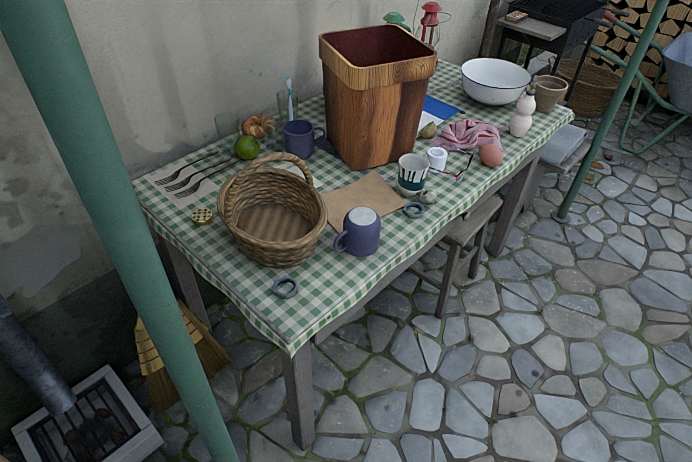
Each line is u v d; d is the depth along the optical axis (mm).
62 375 1451
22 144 1021
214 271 1007
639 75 2521
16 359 1171
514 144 1413
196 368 572
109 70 1081
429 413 1551
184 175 1252
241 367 1657
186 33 1177
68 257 1254
